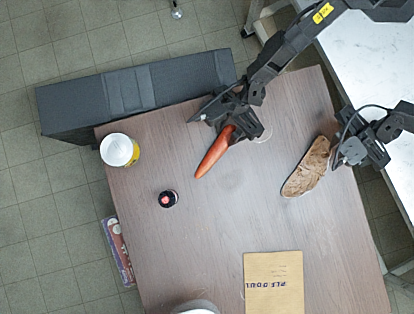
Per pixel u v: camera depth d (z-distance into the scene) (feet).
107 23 6.198
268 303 3.681
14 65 6.164
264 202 3.761
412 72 3.714
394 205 6.041
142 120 3.804
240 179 3.773
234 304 3.710
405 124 2.821
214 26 6.193
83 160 6.082
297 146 3.789
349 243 3.739
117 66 6.160
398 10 3.717
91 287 5.978
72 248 6.010
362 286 3.717
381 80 3.710
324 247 3.738
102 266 5.995
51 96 4.565
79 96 4.564
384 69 3.715
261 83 3.136
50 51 6.175
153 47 6.176
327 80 6.146
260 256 3.712
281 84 3.821
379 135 2.977
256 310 3.690
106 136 3.796
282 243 3.740
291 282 3.707
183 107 3.810
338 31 3.735
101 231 6.024
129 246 3.740
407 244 6.008
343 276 3.722
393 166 3.666
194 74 4.525
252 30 5.877
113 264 5.997
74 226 6.028
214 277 3.724
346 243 3.739
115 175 3.776
